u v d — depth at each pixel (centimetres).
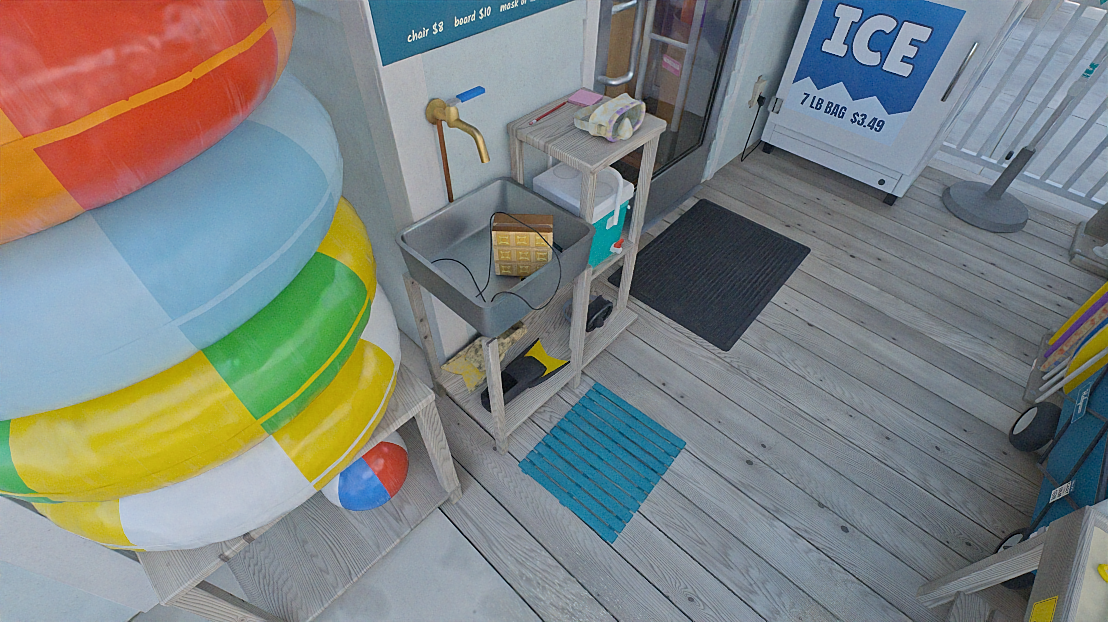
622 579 141.4
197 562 87.3
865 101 233.4
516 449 167.5
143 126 42.6
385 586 139.5
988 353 195.8
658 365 190.7
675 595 138.7
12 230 41.2
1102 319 160.9
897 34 210.7
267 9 53.4
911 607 136.4
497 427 151.7
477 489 158.2
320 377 76.2
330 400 87.3
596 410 175.9
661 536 149.3
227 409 65.8
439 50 109.7
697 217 249.9
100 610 122.6
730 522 152.0
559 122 135.2
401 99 108.4
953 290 219.0
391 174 124.0
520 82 132.3
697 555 145.7
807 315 208.2
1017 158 235.8
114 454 60.8
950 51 201.4
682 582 140.9
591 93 144.7
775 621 134.4
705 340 198.9
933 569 143.0
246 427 68.8
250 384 67.2
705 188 267.5
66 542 104.4
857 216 253.3
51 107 37.1
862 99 233.9
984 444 169.5
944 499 156.8
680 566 143.7
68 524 76.6
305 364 72.7
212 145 53.6
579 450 165.9
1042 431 155.7
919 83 214.8
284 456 81.6
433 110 114.4
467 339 179.6
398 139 113.4
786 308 210.7
